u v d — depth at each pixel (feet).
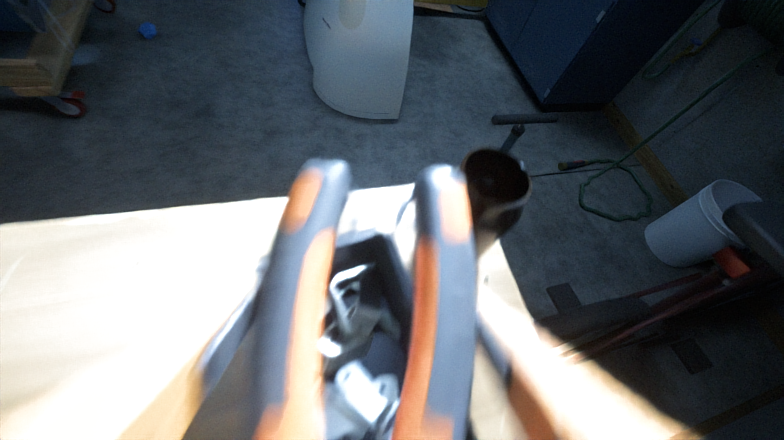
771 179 4.656
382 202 1.205
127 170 4.164
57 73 4.032
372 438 0.818
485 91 6.617
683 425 3.944
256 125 4.964
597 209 5.538
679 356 3.312
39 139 4.136
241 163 4.564
